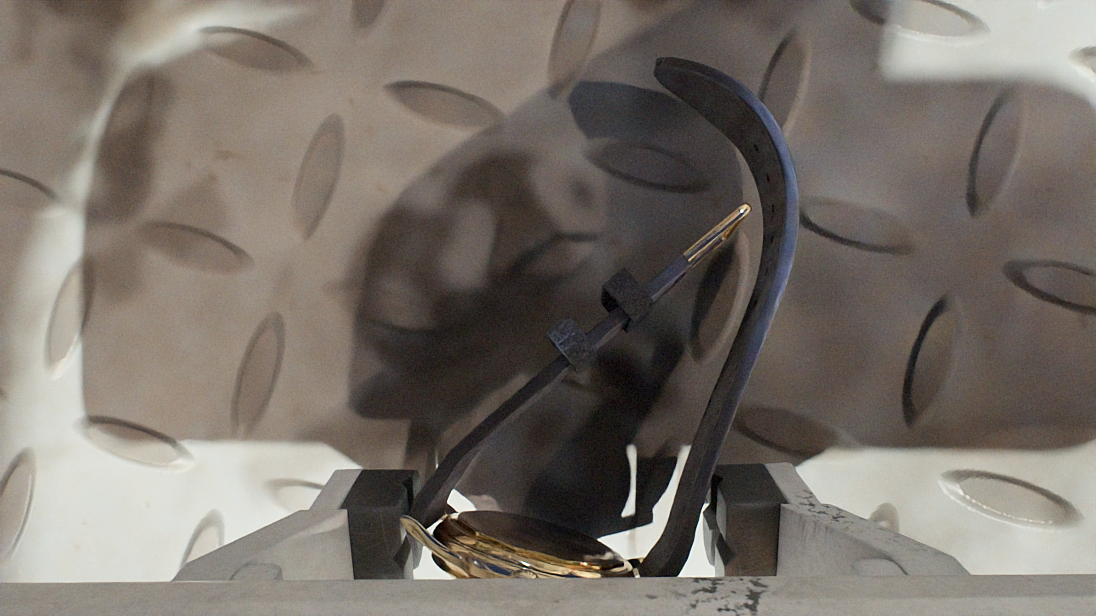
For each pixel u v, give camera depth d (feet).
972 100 0.447
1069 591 0.242
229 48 0.479
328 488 0.393
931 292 0.446
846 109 0.452
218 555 0.324
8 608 0.249
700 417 0.454
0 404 0.485
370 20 0.473
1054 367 0.440
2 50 0.490
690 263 0.390
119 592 0.258
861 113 0.451
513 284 0.462
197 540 0.474
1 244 0.487
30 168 0.487
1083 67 0.443
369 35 0.473
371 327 0.468
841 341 0.449
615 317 0.388
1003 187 0.444
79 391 0.481
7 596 0.257
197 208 0.477
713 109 0.435
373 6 0.473
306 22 0.476
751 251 0.454
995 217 0.444
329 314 0.471
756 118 0.401
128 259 0.479
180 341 0.477
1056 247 0.442
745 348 0.383
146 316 0.479
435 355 0.465
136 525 0.477
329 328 0.471
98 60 0.484
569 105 0.463
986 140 0.446
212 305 0.476
